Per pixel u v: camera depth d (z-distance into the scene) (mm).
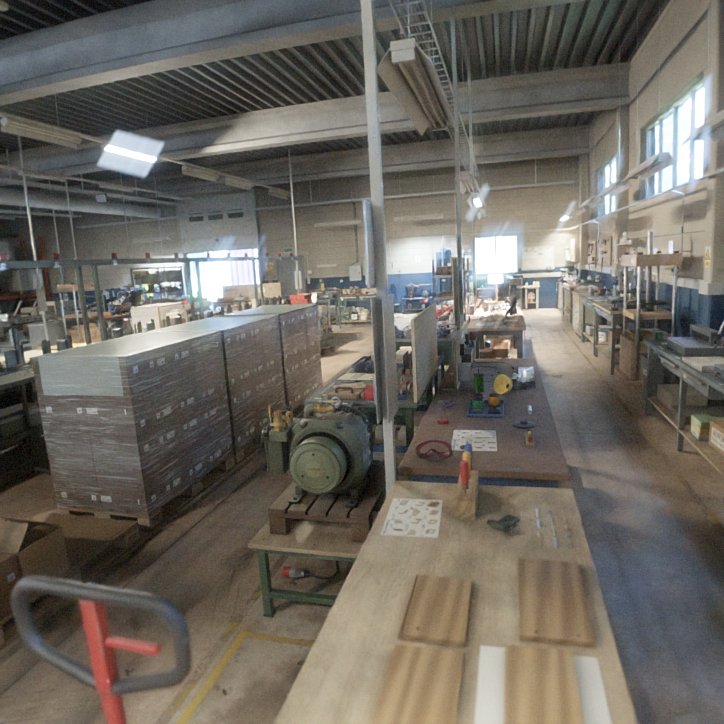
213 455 4391
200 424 4221
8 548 2606
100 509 3693
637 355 6421
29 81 6748
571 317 12911
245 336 4973
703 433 4129
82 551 3097
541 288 16611
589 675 1103
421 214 17129
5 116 7424
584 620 1258
